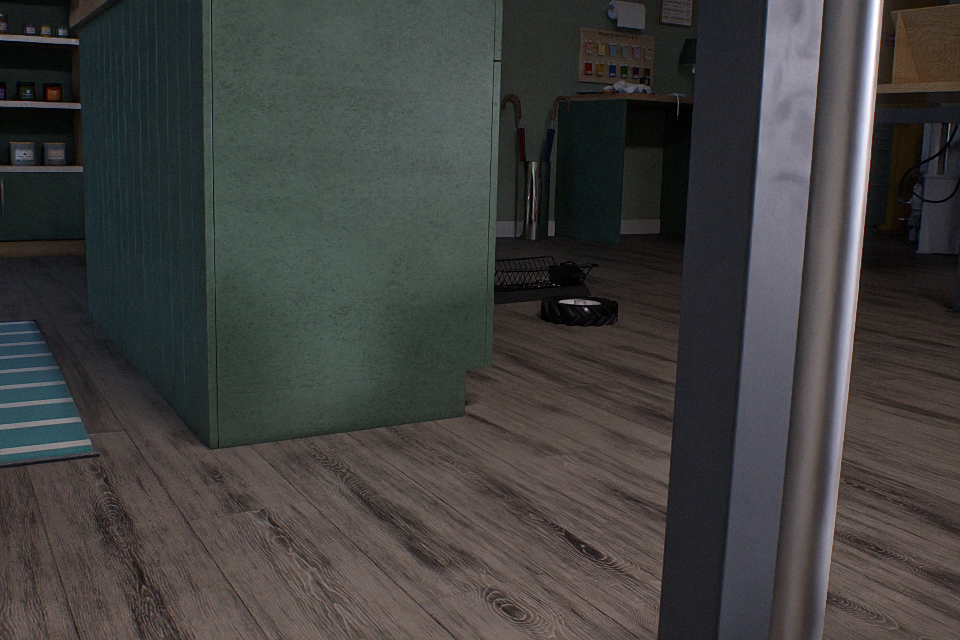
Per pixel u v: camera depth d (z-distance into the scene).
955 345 2.905
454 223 1.895
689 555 0.436
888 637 1.104
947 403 2.197
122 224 2.349
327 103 1.720
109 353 2.452
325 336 1.792
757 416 0.414
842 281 0.298
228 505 1.454
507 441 1.821
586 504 1.507
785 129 0.395
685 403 0.432
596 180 5.780
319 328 1.783
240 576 1.217
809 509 0.312
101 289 2.711
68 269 3.982
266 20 1.639
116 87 2.319
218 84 1.615
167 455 1.675
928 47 3.624
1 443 1.689
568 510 1.479
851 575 1.270
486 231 1.936
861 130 0.291
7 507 1.410
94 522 1.369
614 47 6.185
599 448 1.794
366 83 1.752
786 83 0.391
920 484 1.637
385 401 1.880
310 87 1.699
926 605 1.186
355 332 1.823
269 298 1.724
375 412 1.873
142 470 1.594
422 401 1.924
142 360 2.226
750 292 0.399
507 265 4.560
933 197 5.755
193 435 1.794
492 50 1.875
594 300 3.198
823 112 0.295
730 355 0.406
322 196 1.744
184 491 1.505
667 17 6.398
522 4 5.818
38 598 1.134
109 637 1.052
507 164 5.950
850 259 0.298
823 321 0.301
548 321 3.092
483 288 1.955
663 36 6.417
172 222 1.862
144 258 2.130
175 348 1.907
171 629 1.076
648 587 1.222
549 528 1.407
